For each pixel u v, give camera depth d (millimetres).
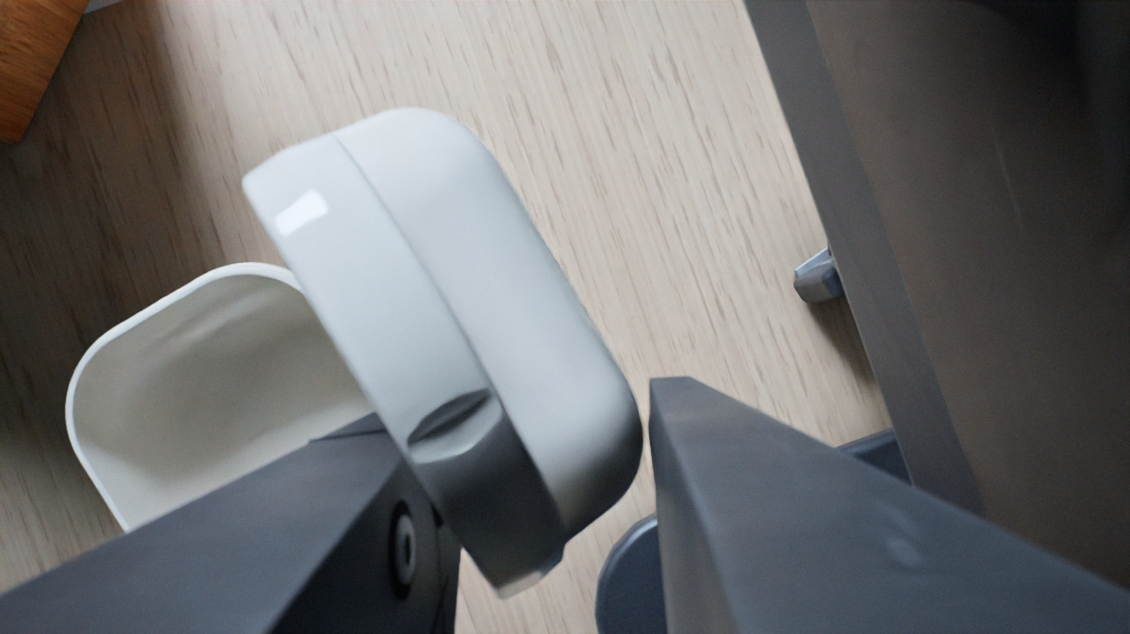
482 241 102
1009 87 92
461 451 73
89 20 258
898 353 140
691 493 62
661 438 90
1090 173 85
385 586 67
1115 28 76
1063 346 98
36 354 258
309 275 70
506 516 77
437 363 71
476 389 72
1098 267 88
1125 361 89
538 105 259
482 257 101
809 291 241
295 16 259
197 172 258
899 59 110
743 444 74
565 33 260
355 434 85
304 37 259
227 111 258
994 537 51
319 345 166
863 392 260
